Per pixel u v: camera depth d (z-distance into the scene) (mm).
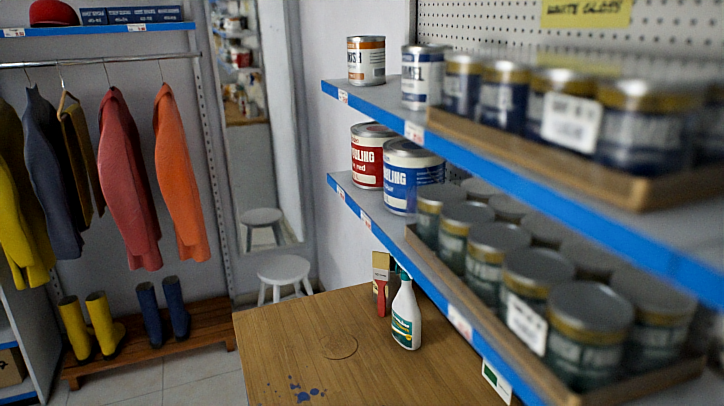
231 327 2730
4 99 2272
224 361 2624
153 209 2477
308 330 1427
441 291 854
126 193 2020
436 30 1258
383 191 1310
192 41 2436
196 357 2660
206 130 2615
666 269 415
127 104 2464
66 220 2022
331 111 2320
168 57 2139
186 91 2541
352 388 1208
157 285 2864
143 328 2744
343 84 1271
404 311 1299
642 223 453
